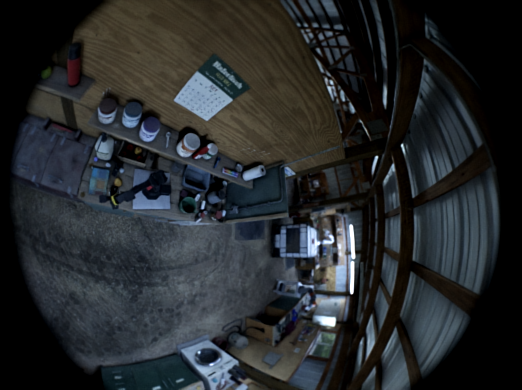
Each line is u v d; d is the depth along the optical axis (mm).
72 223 744
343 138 1513
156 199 1115
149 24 189
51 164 329
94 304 660
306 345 1864
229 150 1247
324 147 1181
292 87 632
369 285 2394
